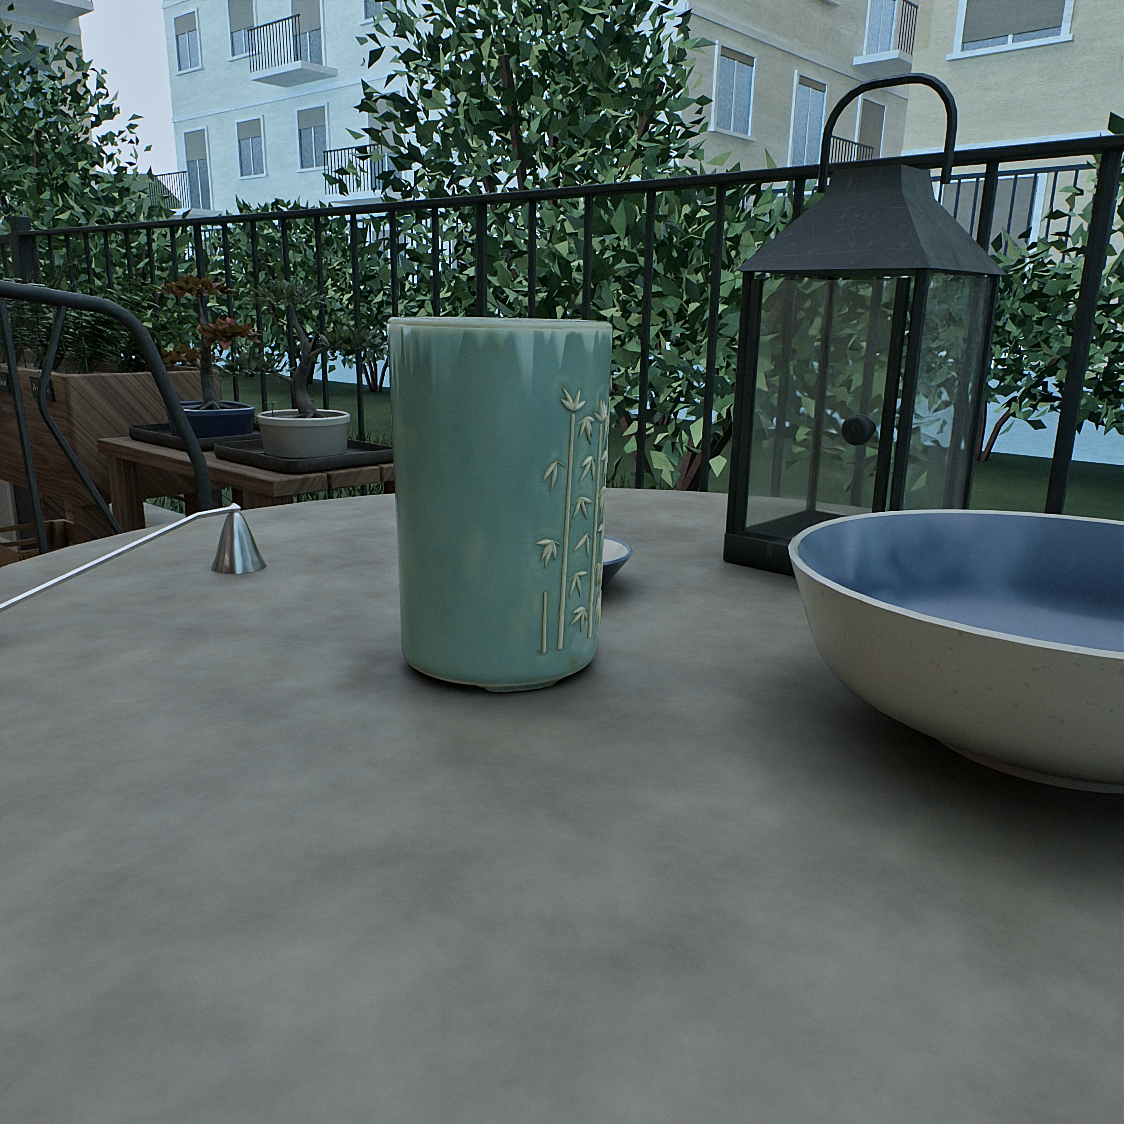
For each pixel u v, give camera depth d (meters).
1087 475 5.685
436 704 0.413
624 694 0.428
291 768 0.354
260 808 0.326
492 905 0.276
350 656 0.467
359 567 0.625
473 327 0.379
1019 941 0.266
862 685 0.355
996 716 0.311
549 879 0.289
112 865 0.292
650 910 0.275
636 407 3.256
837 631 0.356
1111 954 0.261
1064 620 0.464
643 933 0.265
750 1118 0.206
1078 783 0.350
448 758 0.364
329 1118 0.204
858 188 0.587
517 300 3.172
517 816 0.324
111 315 1.097
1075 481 5.472
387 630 0.506
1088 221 4.880
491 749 0.372
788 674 0.455
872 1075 0.218
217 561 0.609
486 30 5.893
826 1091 0.213
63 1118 0.203
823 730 0.395
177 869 0.291
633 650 0.483
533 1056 0.221
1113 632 0.451
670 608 0.552
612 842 0.309
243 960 0.251
